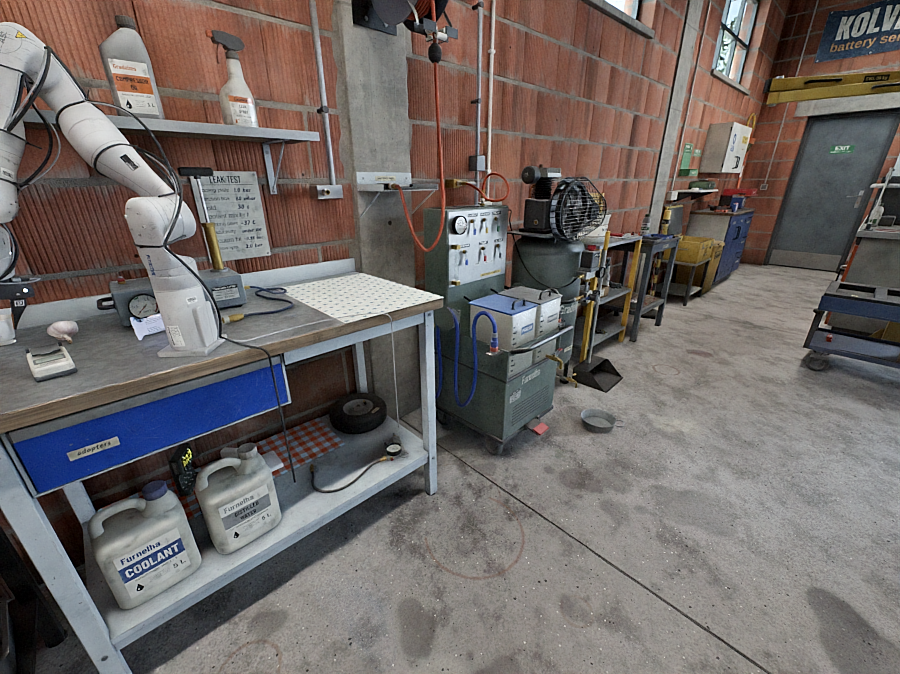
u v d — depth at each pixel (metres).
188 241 1.296
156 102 1.043
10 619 0.976
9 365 0.848
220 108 1.256
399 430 1.704
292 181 1.471
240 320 1.117
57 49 0.992
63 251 1.101
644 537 1.455
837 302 2.496
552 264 2.037
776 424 2.122
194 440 1.489
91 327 1.069
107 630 0.938
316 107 1.457
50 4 0.964
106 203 1.134
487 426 1.805
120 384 0.773
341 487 1.375
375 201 1.711
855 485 1.697
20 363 0.857
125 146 0.807
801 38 5.072
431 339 1.388
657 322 3.554
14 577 1.018
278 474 1.450
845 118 5.077
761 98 5.405
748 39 4.769
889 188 3.293
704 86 3.922
